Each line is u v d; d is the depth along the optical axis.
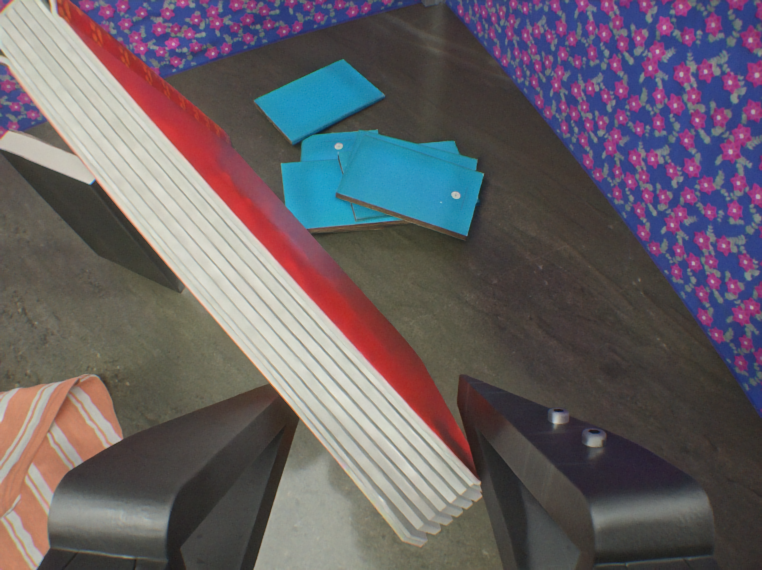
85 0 0.613
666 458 0.480
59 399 0.509
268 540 0.459
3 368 0.546
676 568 0.064
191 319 0.568
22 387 0.535
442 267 0.589
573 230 0.608
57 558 0.064
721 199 0.454
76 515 0.066
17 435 0.504
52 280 0.600
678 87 0.452
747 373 0.495
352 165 0.602
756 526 0.443
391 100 0.721
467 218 0.585
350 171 0.597
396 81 0.740
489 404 0.113
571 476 0.074
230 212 0.110
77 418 0.515
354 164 0.603
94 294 0.588
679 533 0.065
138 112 0.107
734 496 0.458
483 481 0.119
